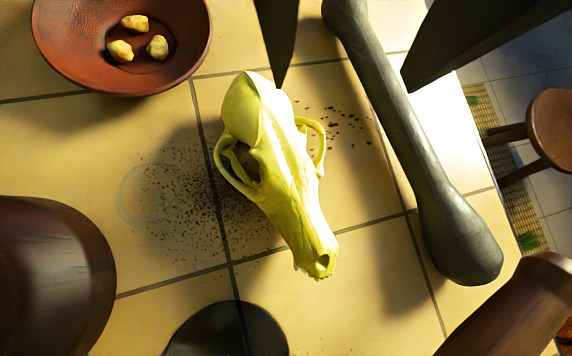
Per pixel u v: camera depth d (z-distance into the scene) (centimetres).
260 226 19.6
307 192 15.0
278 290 18.9
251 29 22.8
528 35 134.0
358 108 23.2
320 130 17.8
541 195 115.2
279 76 7.0
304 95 22.5
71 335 13.5
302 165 15.0
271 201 15.2
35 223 13.8
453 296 21.4
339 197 21.2
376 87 20.6
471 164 24.3
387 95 20.2
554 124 80.4
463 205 18.6
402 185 22.5
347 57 24.1
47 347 12.7
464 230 17.9
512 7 5.8
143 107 19.7
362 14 21.1
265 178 14.7
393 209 21.9
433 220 19.1
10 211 13.7
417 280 21.1
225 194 19.5
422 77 8.1
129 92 16.7
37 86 18.6
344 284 19.9
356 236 20.8
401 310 20.3
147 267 17.7
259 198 15.3
